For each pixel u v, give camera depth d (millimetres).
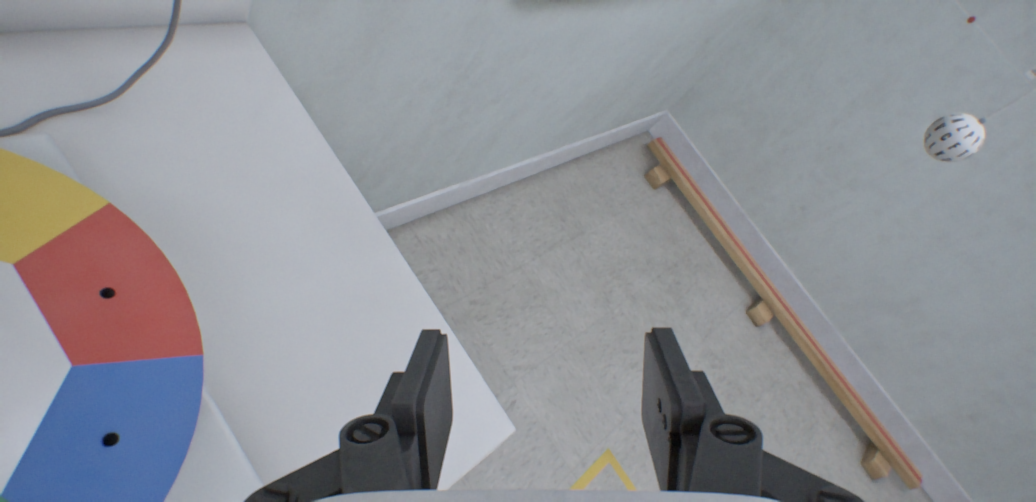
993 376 2457
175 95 686
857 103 2434
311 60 969
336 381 625
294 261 664
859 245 2598
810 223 2692
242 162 690
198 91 704
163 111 669
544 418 1855
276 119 743
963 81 2214
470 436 676
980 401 2515
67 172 508
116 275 450
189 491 446
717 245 2851
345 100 1127
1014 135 2177
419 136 1460
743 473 118
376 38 1021
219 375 570
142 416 417
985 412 2517
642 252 2520
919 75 2285
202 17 744
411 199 1816
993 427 2518
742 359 2528
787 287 2835
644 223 2627
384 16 984
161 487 404
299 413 591
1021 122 2155
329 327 649
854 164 2510
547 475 1765
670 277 2539
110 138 625
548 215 2318
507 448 1737
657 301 2418
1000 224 2282
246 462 474
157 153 643
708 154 2881
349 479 119
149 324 446
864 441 2702
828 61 2450
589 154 2657
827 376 2647
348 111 1167
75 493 380
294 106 767
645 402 173
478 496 104
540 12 1295
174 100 683
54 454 384
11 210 436
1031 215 2220
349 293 681
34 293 419
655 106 2731
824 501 116
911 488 2585
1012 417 2465
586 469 1848
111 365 422
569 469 1815
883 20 2300
